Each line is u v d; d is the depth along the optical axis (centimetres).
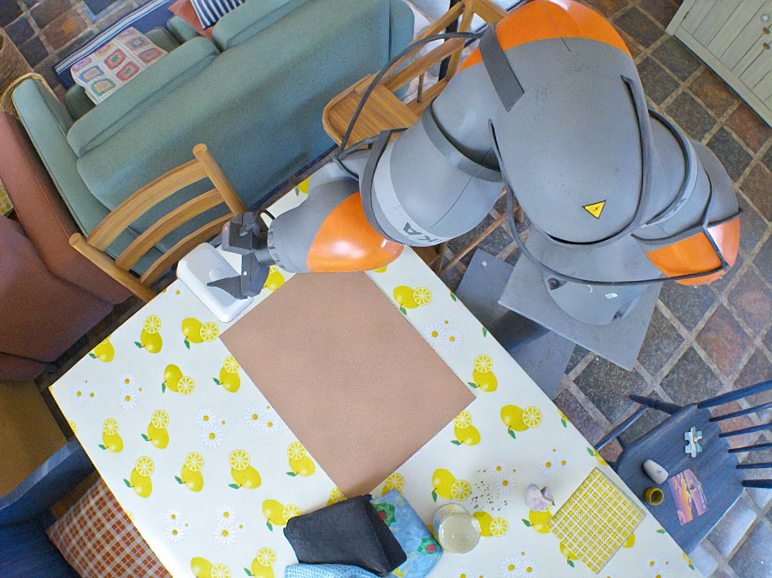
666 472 118.2
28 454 139.2
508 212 50.7
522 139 37.3
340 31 134.4
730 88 214.5
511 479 94.1
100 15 229.8
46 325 142.5
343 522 85.3
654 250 61.5
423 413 97.9
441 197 49.8
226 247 72.6
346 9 132.0
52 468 102.2
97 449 95.8
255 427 97.6
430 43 218.7
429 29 120.4
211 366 101.2
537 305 102.0
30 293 126.3
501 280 184.0
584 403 171.7
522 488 93.6
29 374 153.4
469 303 181.6
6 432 136.0
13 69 194.7
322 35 131.6
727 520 156.0
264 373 100.4
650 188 36.4
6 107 195.3
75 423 97.3
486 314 180.3
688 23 209.1
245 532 91.4
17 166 134.7
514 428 97.1
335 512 86.8
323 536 85.6
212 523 91.8
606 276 86.1
